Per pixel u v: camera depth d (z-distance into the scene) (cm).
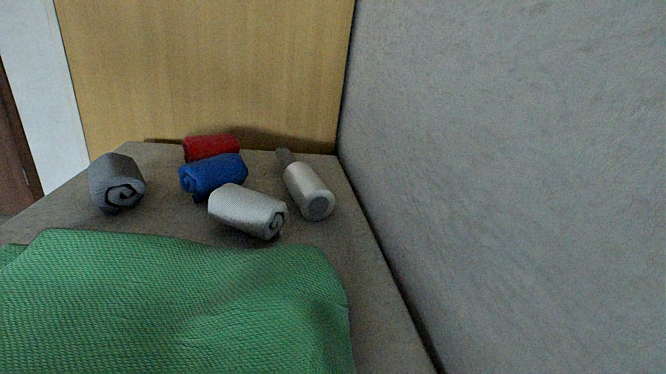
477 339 21.8
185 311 23.2
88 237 26.4
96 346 20.3
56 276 24.3
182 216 38.2
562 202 16.0
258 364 19.4
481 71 22.9
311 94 65.6
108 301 23.4
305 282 23.2
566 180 15.8
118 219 35.8
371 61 50.5
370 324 27.2
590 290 14.3
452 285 25.1
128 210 37.7
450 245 25.7
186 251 27.6
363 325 27.0
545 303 16.6
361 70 56.4
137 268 25.7
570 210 15.5
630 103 13.1
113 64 56.4
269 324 20.9
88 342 20.6
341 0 58.6
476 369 21.8
